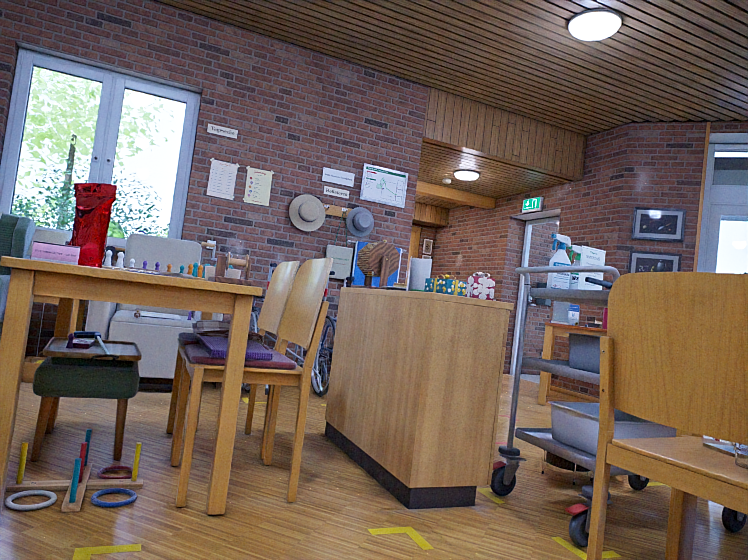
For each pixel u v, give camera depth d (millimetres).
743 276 1082
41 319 3538
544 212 6531
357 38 4387
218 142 4377
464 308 2016
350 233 4842
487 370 2060
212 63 4355
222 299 1700
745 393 1086
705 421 1147
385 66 4841
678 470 1199
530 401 4916
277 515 1743
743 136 5150
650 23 3680
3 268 3586
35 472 1857
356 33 4307
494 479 2172
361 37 4362
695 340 1159
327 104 4748
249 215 4477
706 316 1139
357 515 1822
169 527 1568
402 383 2080
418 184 6925
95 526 1519
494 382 2073
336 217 4788
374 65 4847
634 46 3999
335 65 4777
